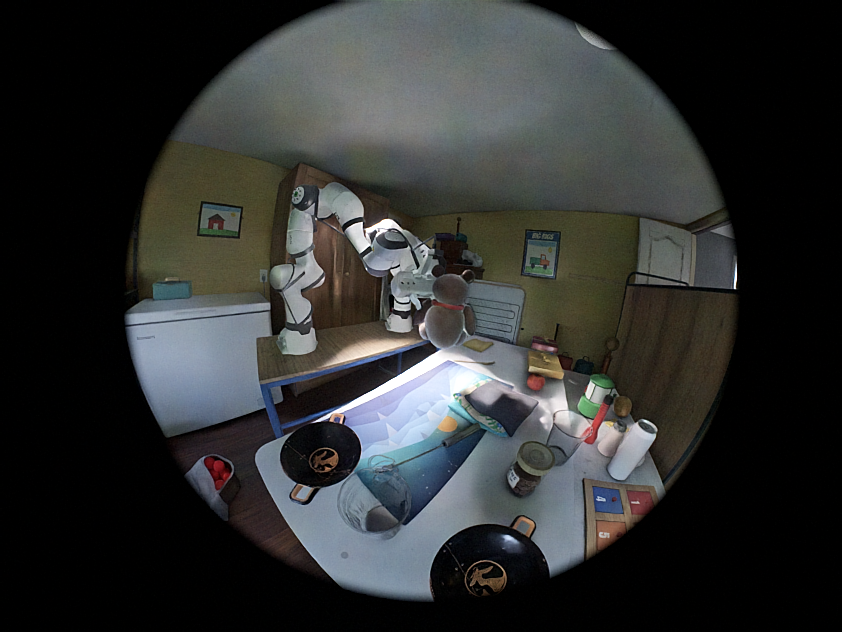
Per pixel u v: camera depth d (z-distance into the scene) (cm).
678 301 52.3
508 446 36.9
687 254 101.6
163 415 36.5
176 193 59.5
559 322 198.3
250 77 35.3
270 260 136.6
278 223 121.2
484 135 95.2
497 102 67.1
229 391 77.3
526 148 99.5
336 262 143.3
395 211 265.8
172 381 46.4
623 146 65.1
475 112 76.9
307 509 17.0
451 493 25.2
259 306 94.7
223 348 75.9
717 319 27.4
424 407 50.2
